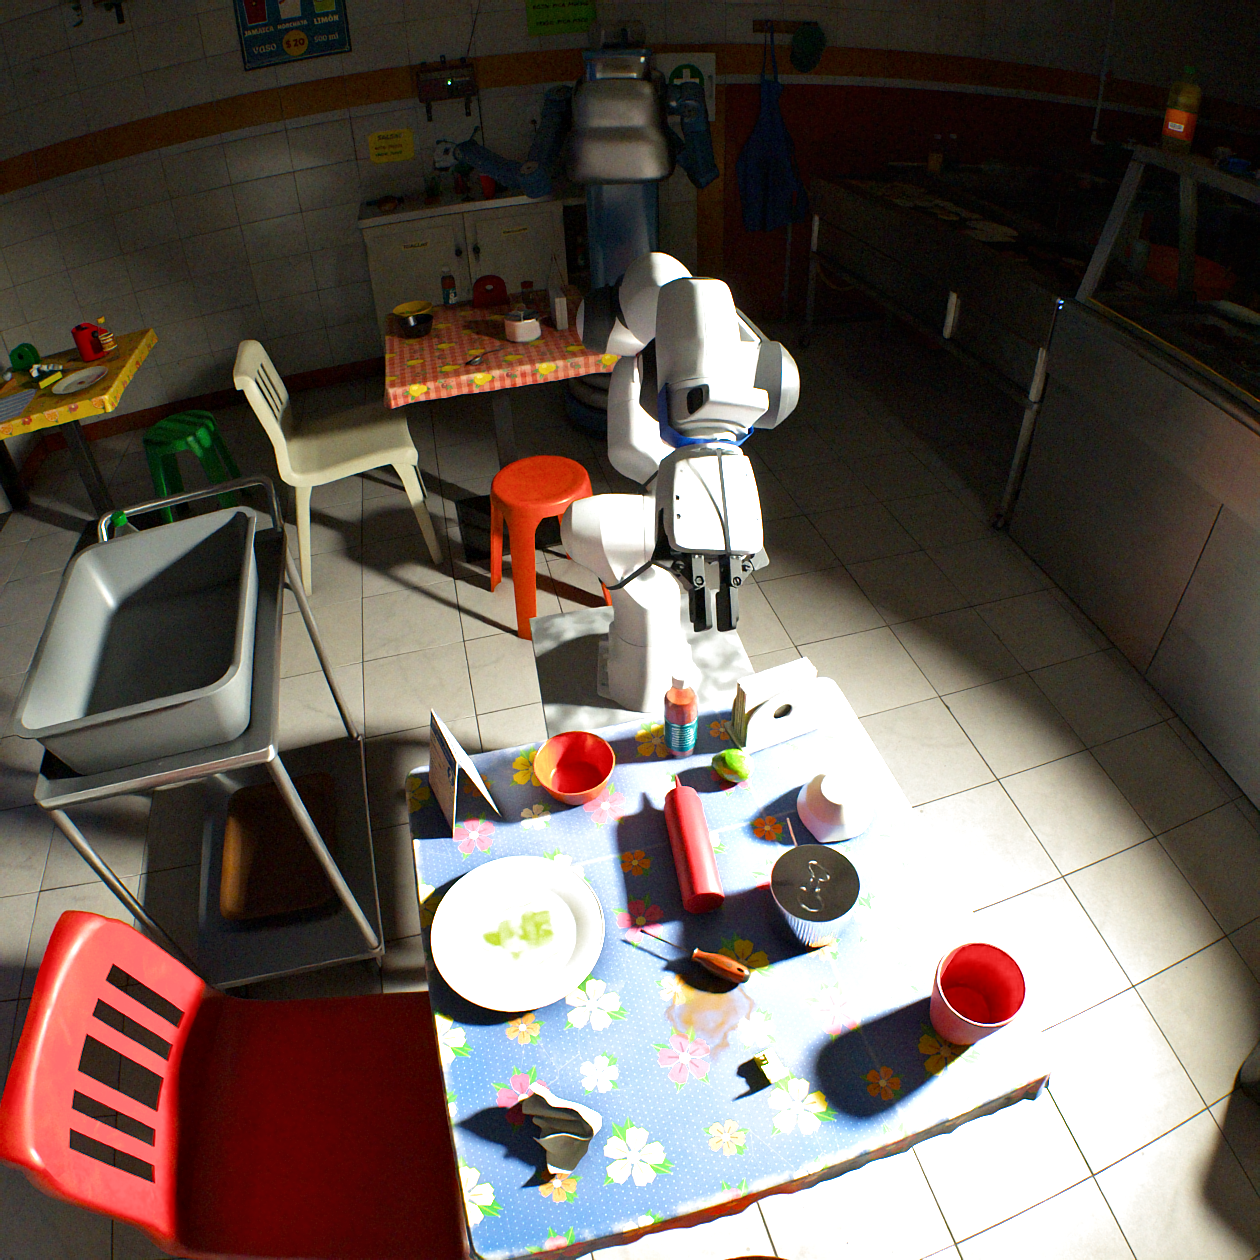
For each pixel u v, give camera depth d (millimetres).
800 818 1110
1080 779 2051
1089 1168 1313
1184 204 2129
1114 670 2355
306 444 2675
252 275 3589
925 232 2870
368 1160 1030
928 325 3079
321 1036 1178
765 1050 861
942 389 3844
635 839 1102
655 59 3355
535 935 987
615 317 1179
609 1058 872
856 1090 830
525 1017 911
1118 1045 1498
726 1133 802
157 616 1444
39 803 1083
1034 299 2399
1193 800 1966
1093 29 3723
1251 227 4883
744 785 1166
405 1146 1049
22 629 2649
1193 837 1878
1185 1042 1478
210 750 1196
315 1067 1142
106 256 3278
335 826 1835
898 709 2273
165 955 1054
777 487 3159
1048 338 2385
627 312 1053
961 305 2852
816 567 2773
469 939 983
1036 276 2429
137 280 3405
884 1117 804
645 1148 792
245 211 3382
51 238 3122
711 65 3421
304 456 2608
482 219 3395
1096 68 3898
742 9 3366
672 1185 761
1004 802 2012
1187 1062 1443
